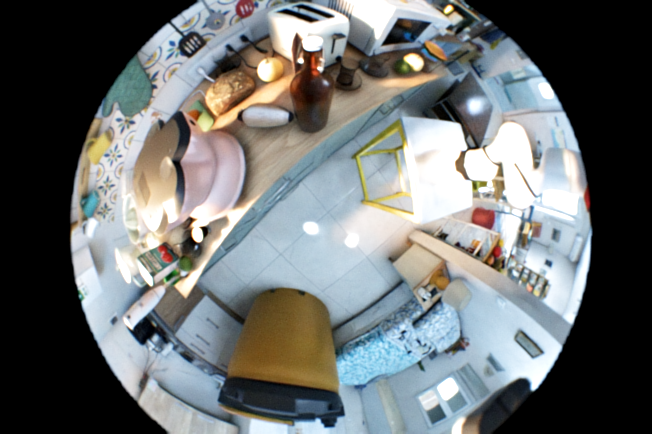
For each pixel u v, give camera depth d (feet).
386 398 5.997
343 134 2.126
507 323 1.103
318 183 4.021
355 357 3.890
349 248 4.620
